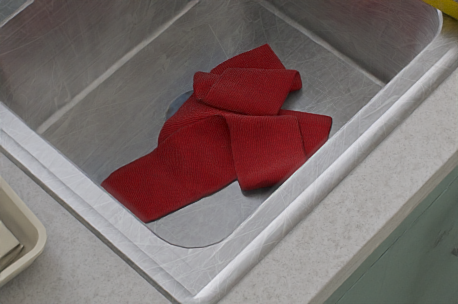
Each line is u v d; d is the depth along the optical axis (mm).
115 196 1256
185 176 1260
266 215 1029
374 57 1299
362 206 1028
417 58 1114
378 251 1178
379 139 1064
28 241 1028
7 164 1089
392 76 1296
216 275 999
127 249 1020
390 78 1301
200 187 1252
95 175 1279
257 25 1382
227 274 997
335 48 1346
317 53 1349
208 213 1237
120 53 1362
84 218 1043
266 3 1397
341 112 1298
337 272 993
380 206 1026
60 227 1044
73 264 1021
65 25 1264
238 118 1264
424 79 1098
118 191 1259
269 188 1249
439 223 1289
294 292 985
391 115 1077
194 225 1230
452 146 1056
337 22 1312
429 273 1377
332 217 1024
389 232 1038
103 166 1285
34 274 1018
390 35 1251
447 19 1139
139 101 1332
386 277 1252
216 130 1275
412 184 1036
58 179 1071
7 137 1103
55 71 1291
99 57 1336
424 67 1107
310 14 1343
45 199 1063
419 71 1105
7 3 1204
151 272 1004
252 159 1259
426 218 1241
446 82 1098
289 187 1043
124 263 1017
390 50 1268
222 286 990
